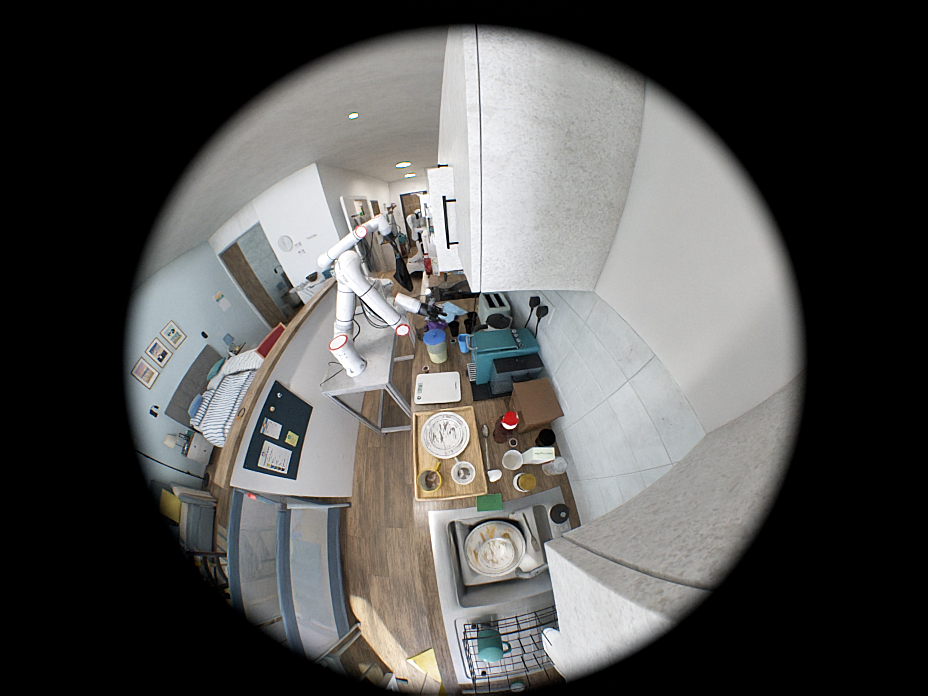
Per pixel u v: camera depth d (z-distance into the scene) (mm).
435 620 208
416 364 936
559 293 512
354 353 827
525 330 731
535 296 665
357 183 2169
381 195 3502
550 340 626
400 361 2129
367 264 2729
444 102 194
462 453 629
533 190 195
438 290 1460
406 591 630
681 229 113
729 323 83
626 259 245
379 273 4276
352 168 1744
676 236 127
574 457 503
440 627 187
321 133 524
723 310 89
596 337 385
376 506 1094
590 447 423
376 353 982
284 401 749
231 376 1323
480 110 97
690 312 144
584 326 425
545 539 442
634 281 243
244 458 397
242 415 444
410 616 472
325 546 622
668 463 175
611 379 346
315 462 879
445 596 278
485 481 537
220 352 1524
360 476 1253
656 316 212
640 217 175
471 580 391
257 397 539
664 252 160
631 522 66
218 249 1081
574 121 92
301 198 1303
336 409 1280
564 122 97
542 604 230
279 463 592
